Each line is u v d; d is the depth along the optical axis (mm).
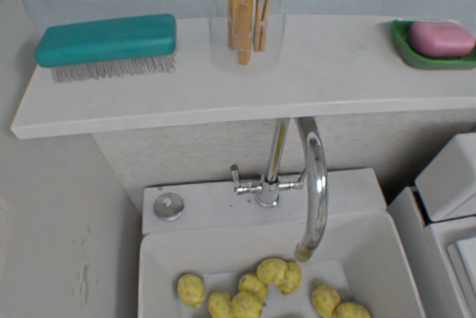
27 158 340
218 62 340
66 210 430
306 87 320
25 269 312
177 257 746
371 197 689
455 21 422
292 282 806
